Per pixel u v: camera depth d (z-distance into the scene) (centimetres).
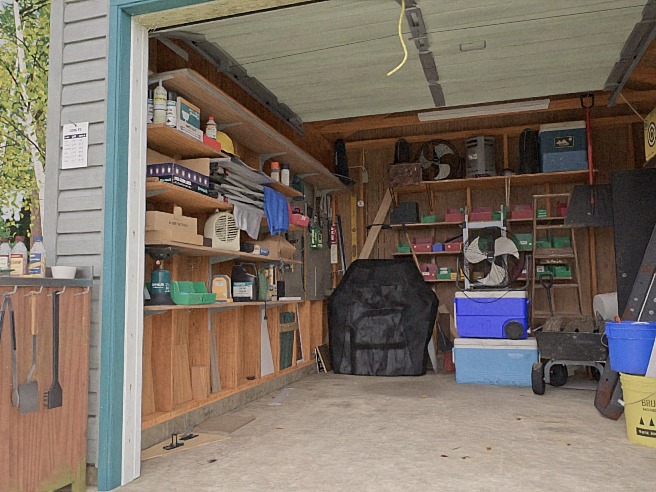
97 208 242.3
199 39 304.6
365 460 265.5
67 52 254.3
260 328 433.9
